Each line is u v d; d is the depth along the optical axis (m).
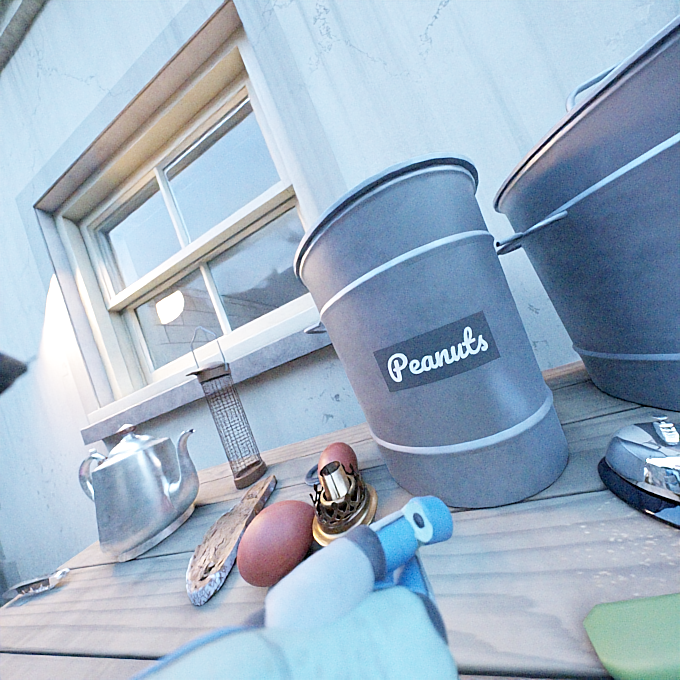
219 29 0.628
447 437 0.179
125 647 0.181
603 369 0.245
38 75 0.815
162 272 0.837
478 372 0.171
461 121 0.456
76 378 0.850
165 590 0.226
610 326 0.217
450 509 0.191
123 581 0.267
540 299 0.437
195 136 0.774
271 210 0.754
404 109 0.485
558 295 0.261
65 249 0.906
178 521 0.347
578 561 0.125
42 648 0.215
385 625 0.052
